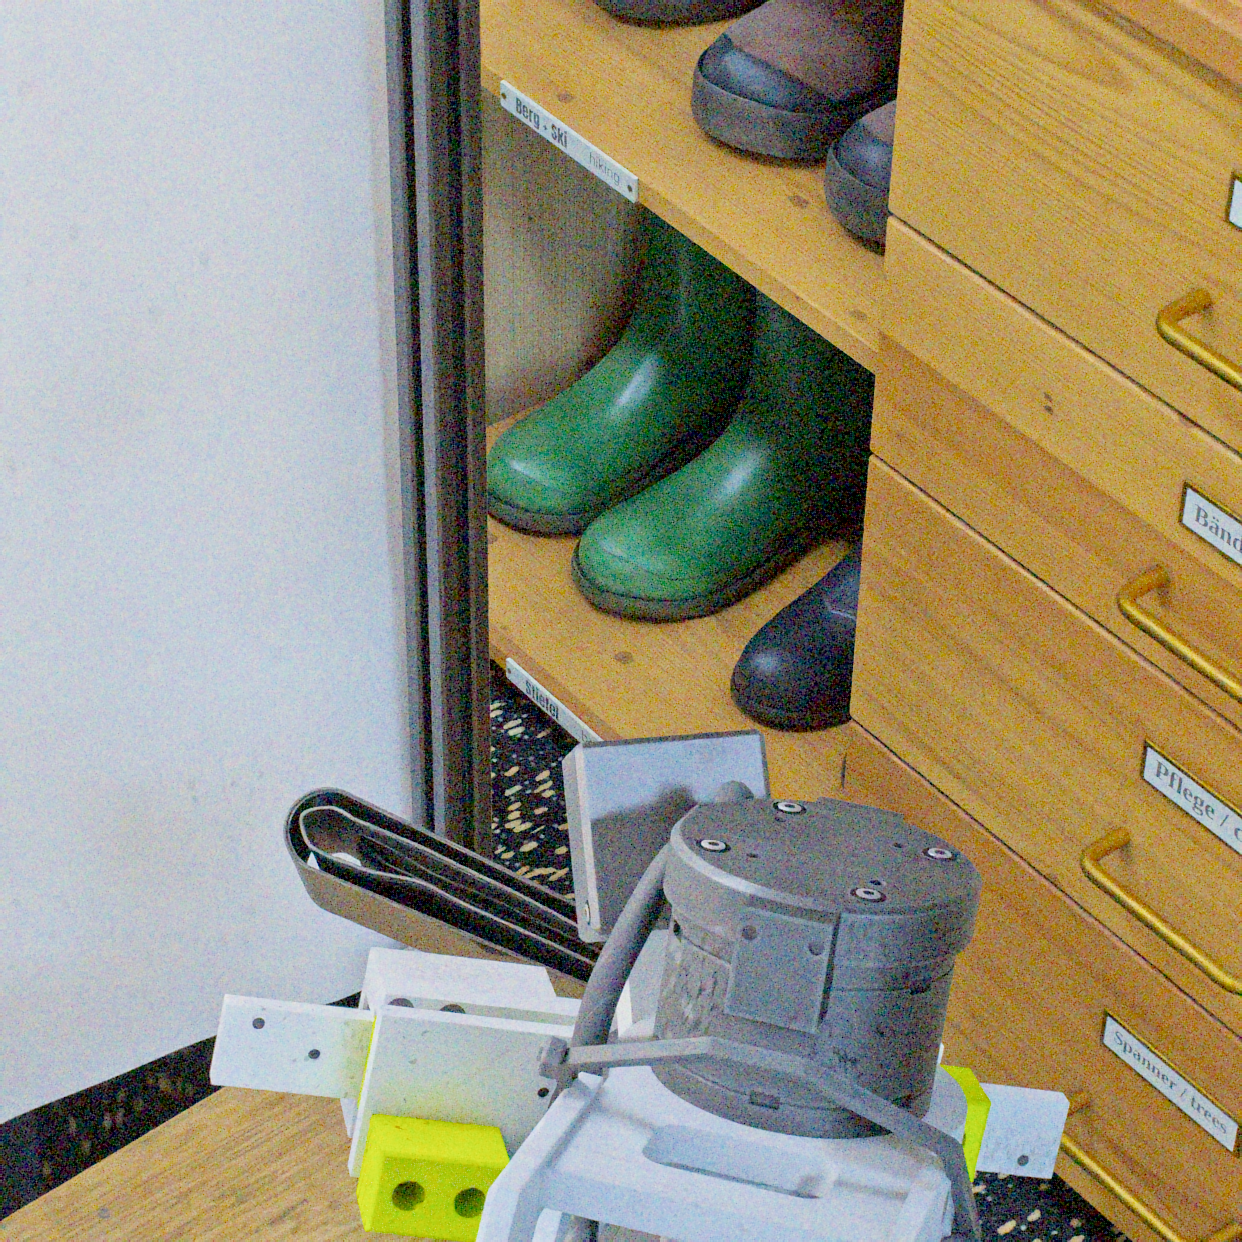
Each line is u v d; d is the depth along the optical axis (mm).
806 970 682
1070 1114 2072
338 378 1094
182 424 1070
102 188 1002
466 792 1202
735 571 2519
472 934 901
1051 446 1848
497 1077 819
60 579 1076
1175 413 1760
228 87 1007
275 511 1109
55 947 1173
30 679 1093
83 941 1178
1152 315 1740
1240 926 1890
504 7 2235
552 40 2208
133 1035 1221
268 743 1167
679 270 2544
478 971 847
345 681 1169
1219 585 1785
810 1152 694
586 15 2229
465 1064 817
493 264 2586
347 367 1095
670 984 713
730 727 2437
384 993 821
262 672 1147
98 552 1079
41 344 1018
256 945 1224
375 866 945
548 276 2631
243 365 1069
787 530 2542
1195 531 1778
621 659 2486
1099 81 1700
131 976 1202
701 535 2503
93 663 1105
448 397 1081
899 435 1954
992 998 2119
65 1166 1886
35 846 1139
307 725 1170
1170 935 1881
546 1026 823
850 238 2056
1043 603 1911
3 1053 1192
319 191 1048
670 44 2206
